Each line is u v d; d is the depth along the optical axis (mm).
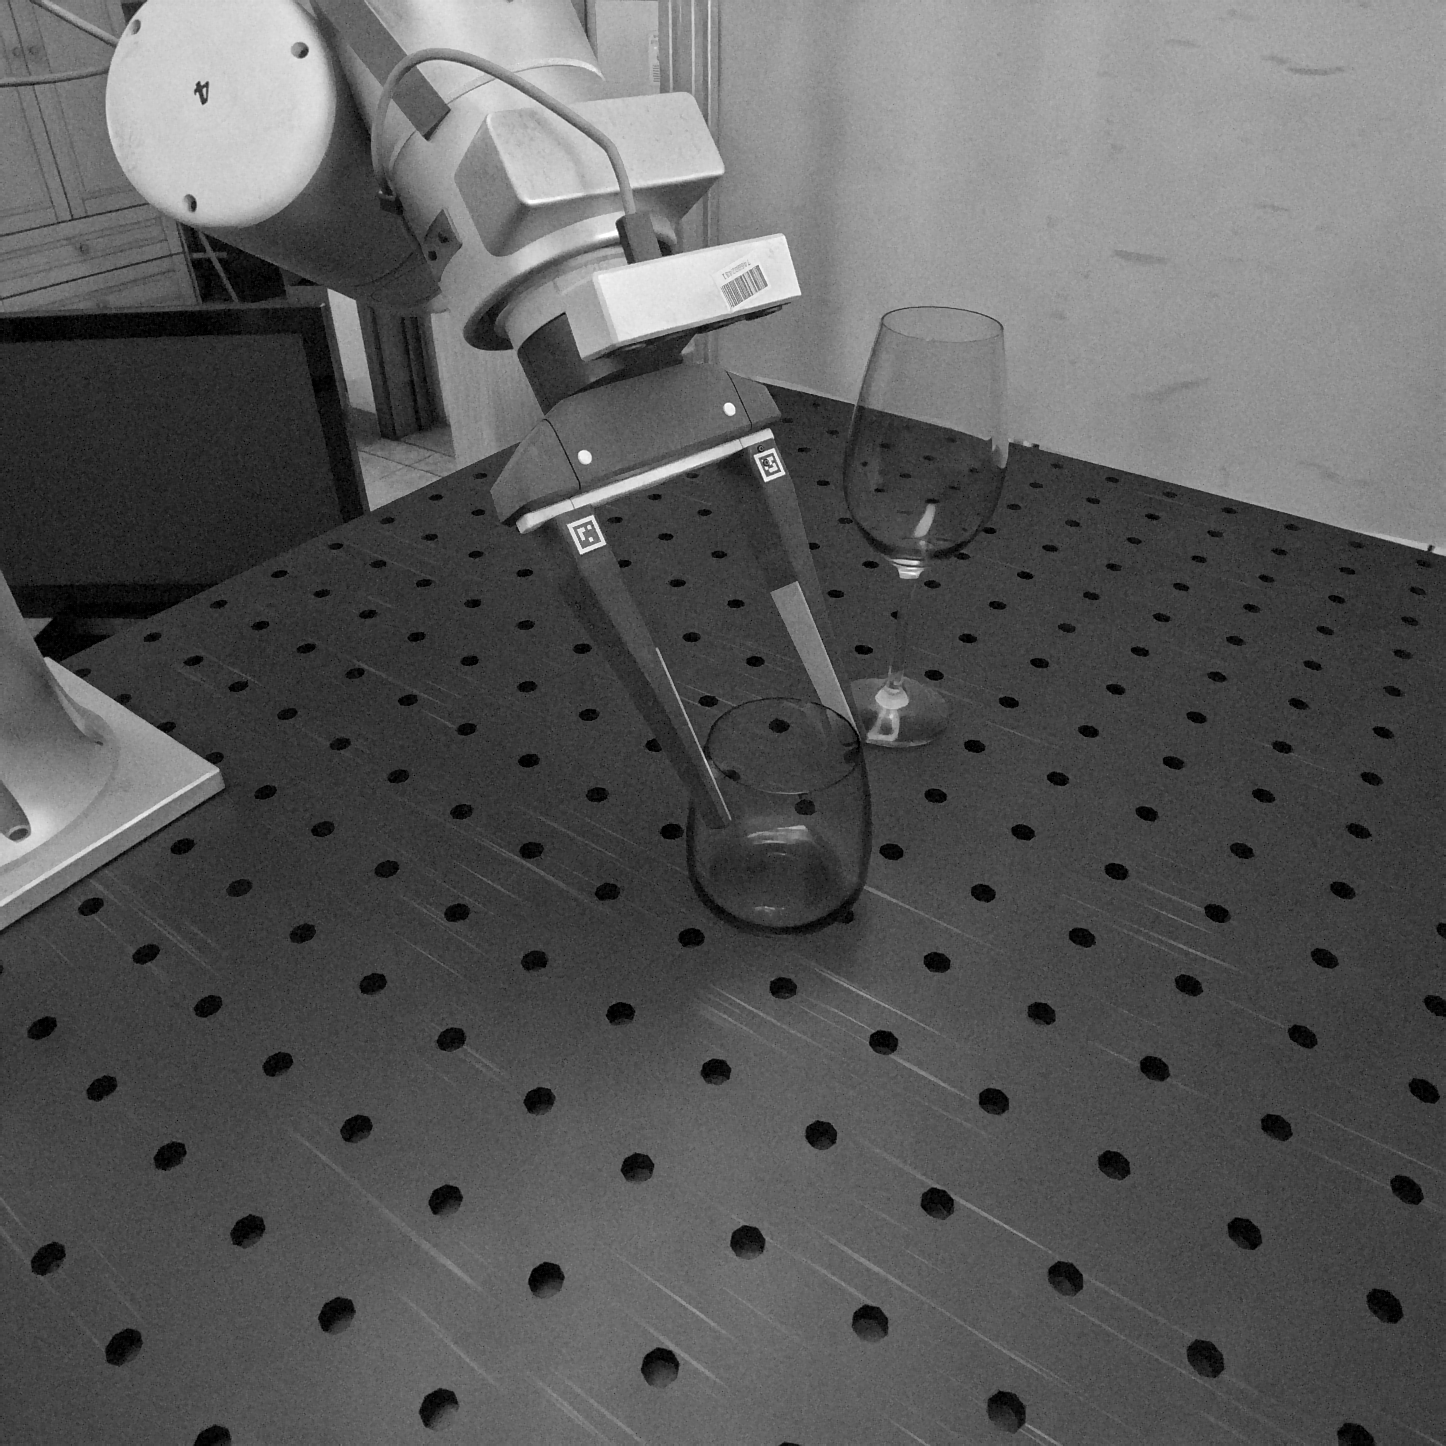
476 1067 418
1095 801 548
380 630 683
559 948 468
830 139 901
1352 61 661
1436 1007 446
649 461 414
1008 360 908
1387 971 455
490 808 544
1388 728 599
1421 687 633
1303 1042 436
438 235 388
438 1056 422
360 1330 335
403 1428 312
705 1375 326
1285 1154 385
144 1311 338
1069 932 477
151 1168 380
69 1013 436
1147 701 620
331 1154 386
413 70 367
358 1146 389
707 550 771
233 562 2136
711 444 436
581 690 628
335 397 1912
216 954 464
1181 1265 352
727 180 979
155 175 392
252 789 555
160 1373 322
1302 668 649
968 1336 335
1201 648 667
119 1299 341
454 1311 341
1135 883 500
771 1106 405
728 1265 354
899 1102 406
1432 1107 399
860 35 836
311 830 530
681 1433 312
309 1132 394
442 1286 348
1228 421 831
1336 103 679
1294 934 473
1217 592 725
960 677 640
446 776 564
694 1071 417
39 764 495
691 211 964
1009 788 557
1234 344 800
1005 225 850
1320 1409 313
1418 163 665
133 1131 392
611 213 380
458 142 372
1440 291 695
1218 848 519
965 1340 334
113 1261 351
